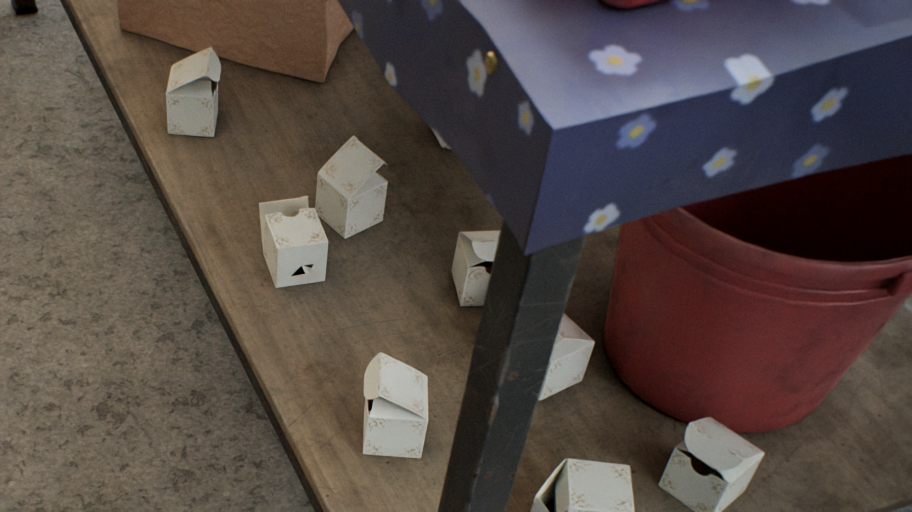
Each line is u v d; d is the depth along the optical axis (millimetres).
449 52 567
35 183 1643
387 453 1048
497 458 704
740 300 955
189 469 1337
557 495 991
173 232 1593
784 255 906
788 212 1142
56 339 1457
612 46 528
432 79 587
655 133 519
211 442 1364
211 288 1196
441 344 1143
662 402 1086
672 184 552
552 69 516
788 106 541
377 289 1188
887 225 1074
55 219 1598
